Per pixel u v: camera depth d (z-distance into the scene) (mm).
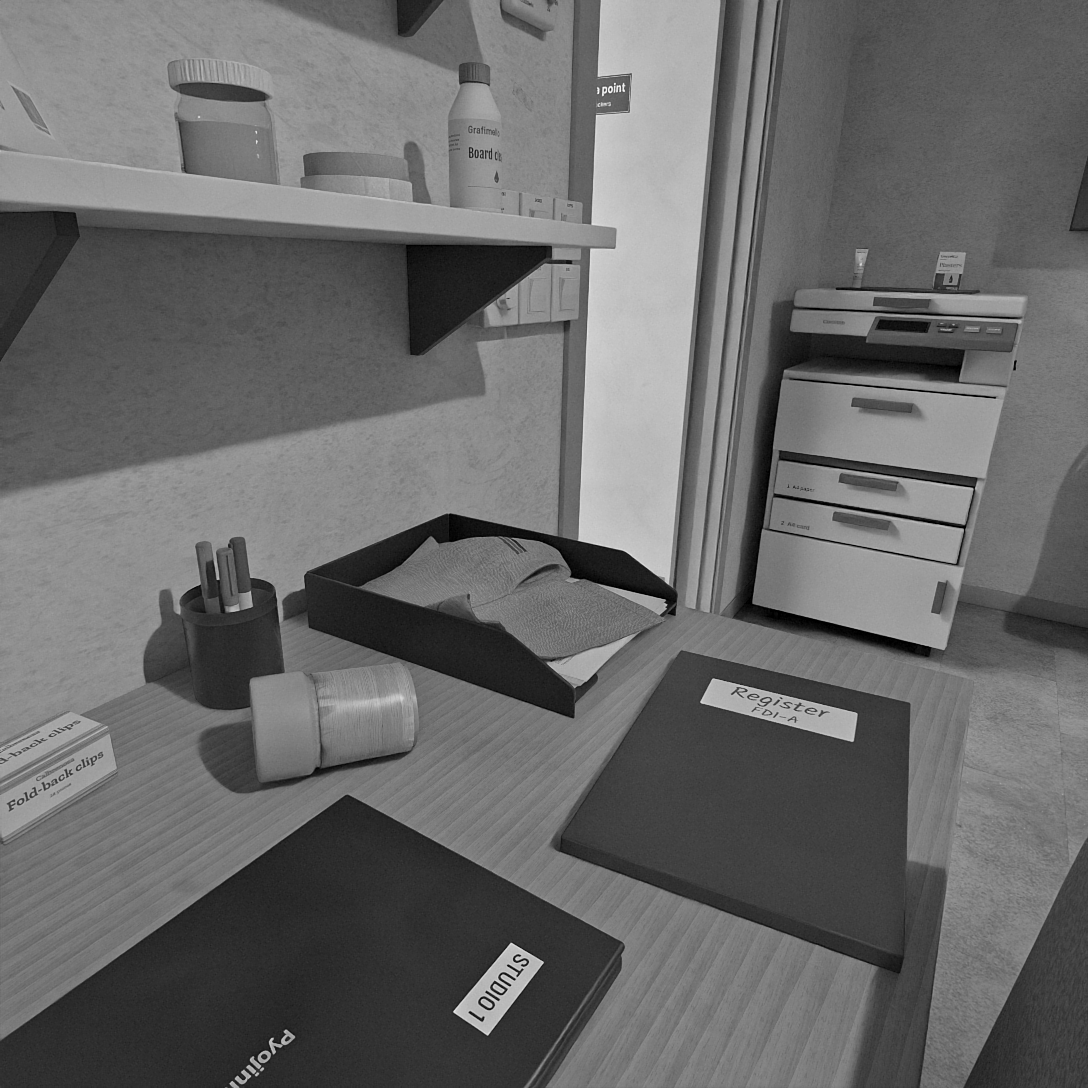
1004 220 2369
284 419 791
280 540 819
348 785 574
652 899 477
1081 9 2138
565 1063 378
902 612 2267
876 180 2517
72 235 403
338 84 764
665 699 674
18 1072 344
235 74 512
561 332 1238
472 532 987
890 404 2095
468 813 548
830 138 2435
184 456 701
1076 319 2346
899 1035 396
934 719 679
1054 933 402
